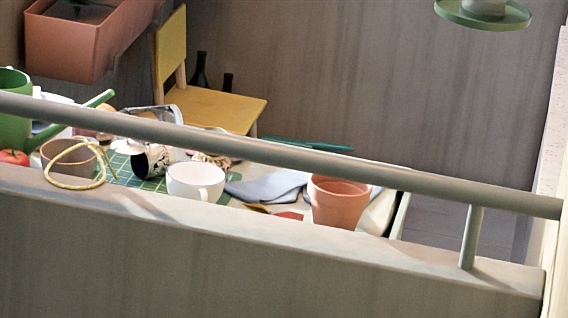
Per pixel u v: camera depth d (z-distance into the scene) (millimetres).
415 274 2327
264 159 2336
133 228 2383
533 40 4640
